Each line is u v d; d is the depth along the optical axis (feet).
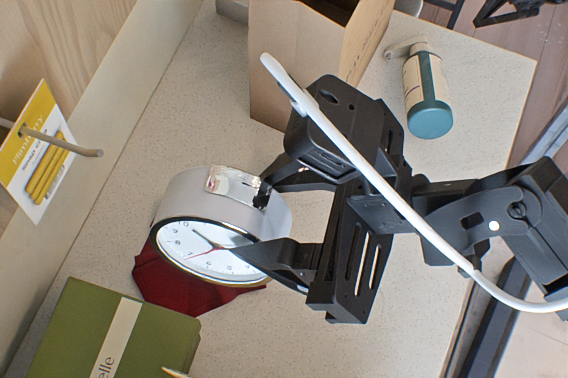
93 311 2.688
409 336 2.971
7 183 1.977
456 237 1.429
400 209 1.164
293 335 2.958
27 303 2.841
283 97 3.042
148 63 3.162
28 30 2.019
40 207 2.235
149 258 3.032
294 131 1.334
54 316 2.676
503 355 2.847
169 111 3.318
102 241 3.080
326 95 1.351
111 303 2.701
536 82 6.727
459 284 3.059
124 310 2.693
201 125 3.297
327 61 2.648
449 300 3.032
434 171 3.249
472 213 1.398
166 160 3.228
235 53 3.443
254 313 2.987
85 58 2.430
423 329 2.983
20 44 2.006
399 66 3.445
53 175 2.203
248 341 2.943
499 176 1.528
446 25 6.928
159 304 2.965
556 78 6.751
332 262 1.546
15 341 2.859
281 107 3.119
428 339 2.969
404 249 3.109
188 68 3.405
